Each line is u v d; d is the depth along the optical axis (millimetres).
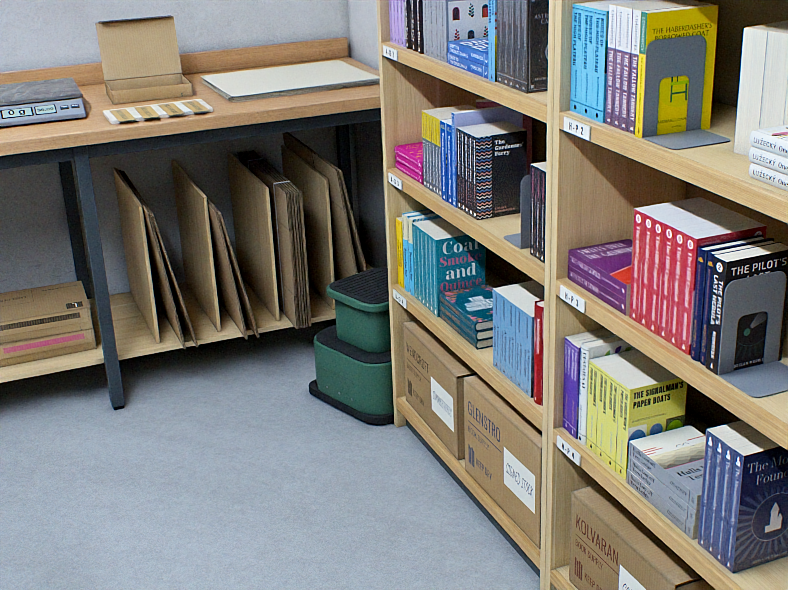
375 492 2997
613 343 2220
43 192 3841
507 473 2647
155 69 3622
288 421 3383
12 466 3195
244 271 4023
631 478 2126
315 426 3348
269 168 3734
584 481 2439
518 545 2632
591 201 2192
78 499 3019
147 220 3383
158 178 3978
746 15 2007
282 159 4028
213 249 3640
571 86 2081
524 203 2355
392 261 3123
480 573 2650
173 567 2718
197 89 3607
